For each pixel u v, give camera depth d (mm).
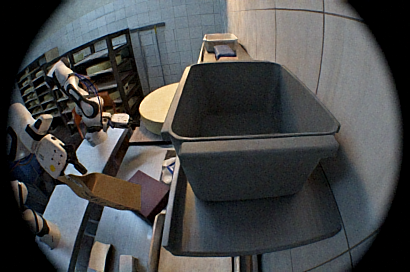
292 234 151
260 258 539
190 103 233
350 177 142
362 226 104
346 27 110
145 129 1219
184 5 2134
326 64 174
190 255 158
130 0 2003
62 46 2348
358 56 108
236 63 270
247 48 691
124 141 2594
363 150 122
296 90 207
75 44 2382
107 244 610
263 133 275
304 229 152
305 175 158
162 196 744
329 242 160
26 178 1221
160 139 1118
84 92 1032
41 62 2465
